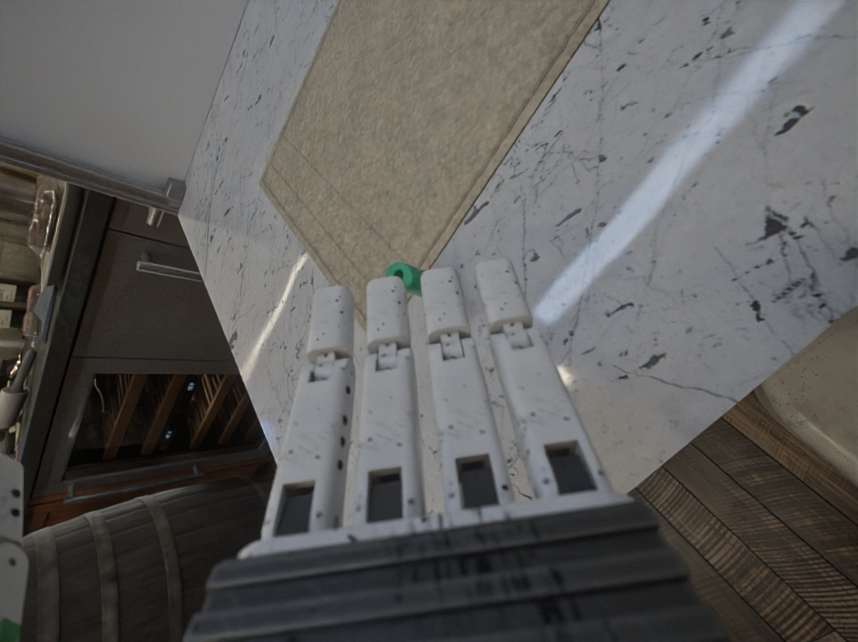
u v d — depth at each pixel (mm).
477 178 269
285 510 80
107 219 748
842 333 427
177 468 1410
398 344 116
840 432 420
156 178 681
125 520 1035
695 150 187
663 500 827
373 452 85
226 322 522
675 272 187
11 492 95
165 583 946
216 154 615
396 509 76
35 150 561
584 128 224
